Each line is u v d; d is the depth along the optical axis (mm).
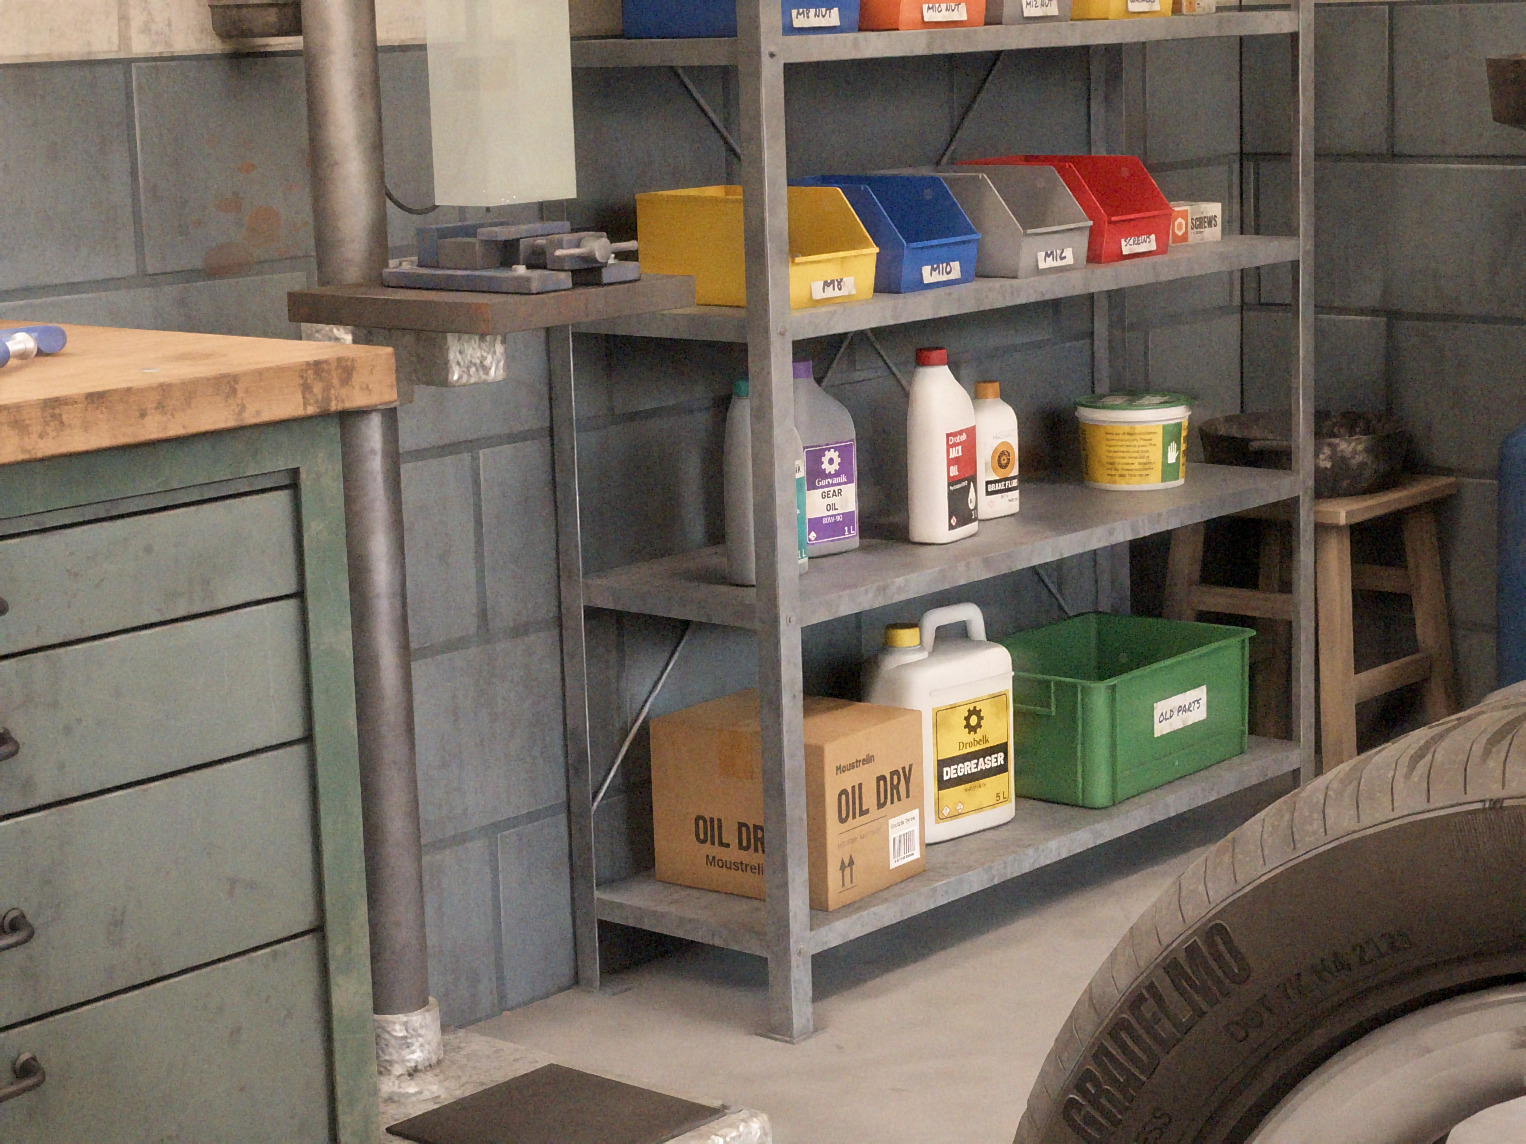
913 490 3833
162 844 2457
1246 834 1142
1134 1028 1167
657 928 3687
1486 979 1088
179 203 3228
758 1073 3471
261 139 3301
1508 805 1051
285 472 2515
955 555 3765
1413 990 1100
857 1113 3338
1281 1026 1134
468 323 2887
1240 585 4832
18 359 2484
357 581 3211
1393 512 4644
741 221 3526
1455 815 1065
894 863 3745
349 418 3180
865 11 3611
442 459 3543
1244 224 4733
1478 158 4464
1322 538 4358
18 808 2350
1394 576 4580
